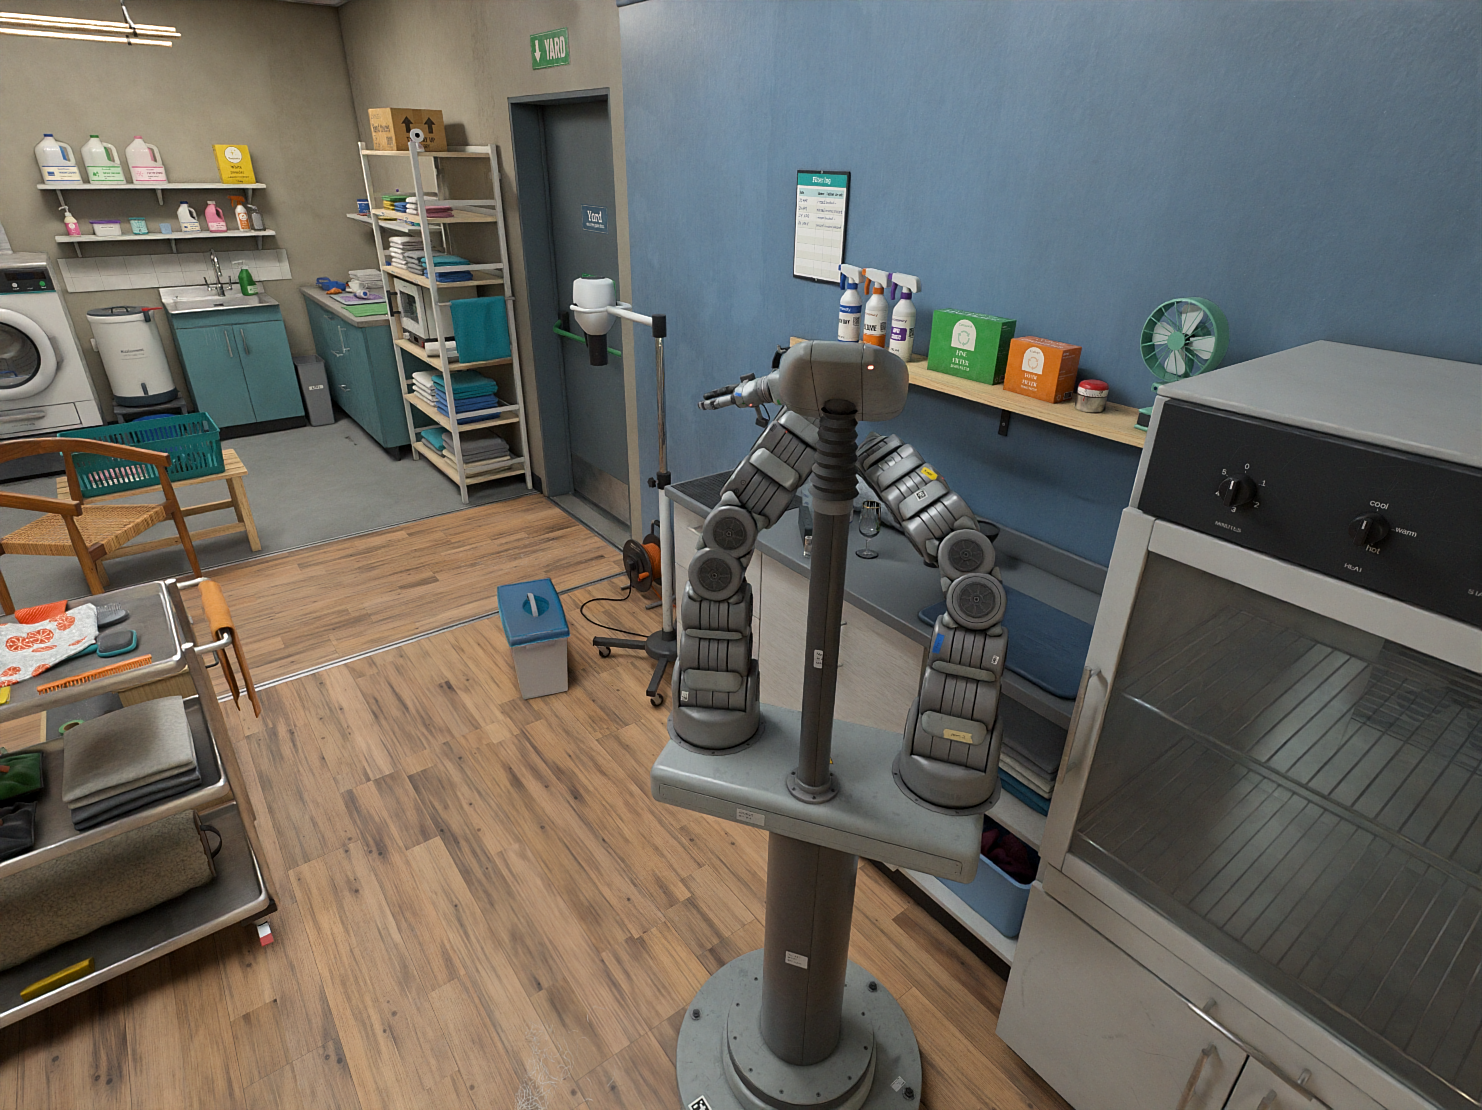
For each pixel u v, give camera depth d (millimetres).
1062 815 1445
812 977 1523
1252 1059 1272
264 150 5495
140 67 4969
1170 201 1608
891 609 1865
